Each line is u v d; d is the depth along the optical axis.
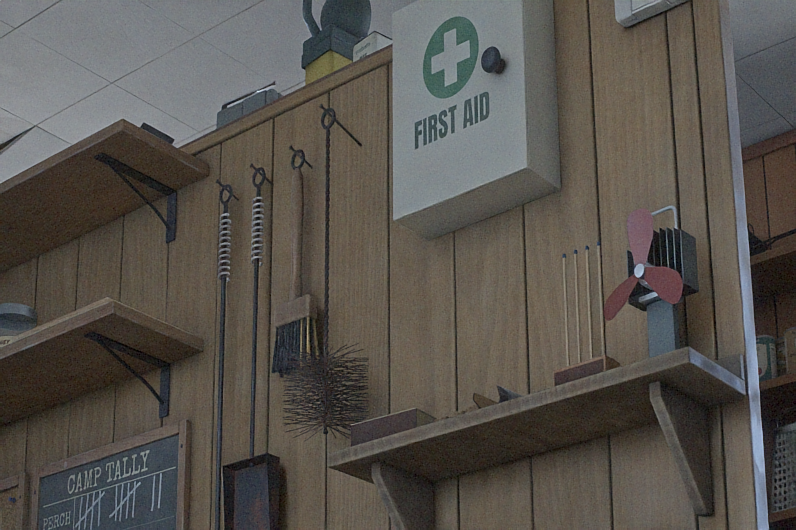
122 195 3.008
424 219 2.486
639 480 2.195
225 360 2.800
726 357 2.131
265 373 2.726
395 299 2.571
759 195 4.384
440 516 2.408
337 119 2.757
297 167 2.738
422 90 2.512
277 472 2.611
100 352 2.842
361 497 2.519
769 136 4.386
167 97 4.171
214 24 3.867
